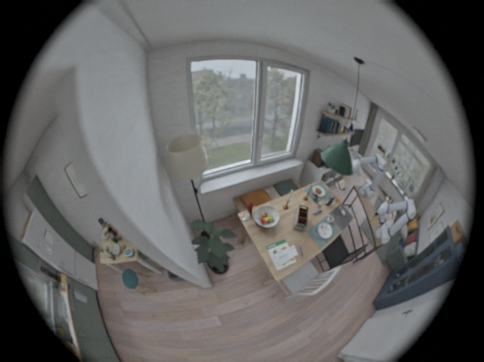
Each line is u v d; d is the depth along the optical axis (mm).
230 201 2218
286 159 2178
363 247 1041
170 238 773
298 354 485
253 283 1603
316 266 1691
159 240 560
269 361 479
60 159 445
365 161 1407
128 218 341
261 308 1299
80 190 858
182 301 1310
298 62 1109
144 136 723
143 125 711
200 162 1121
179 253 834
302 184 2668
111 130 285
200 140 1203
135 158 522
